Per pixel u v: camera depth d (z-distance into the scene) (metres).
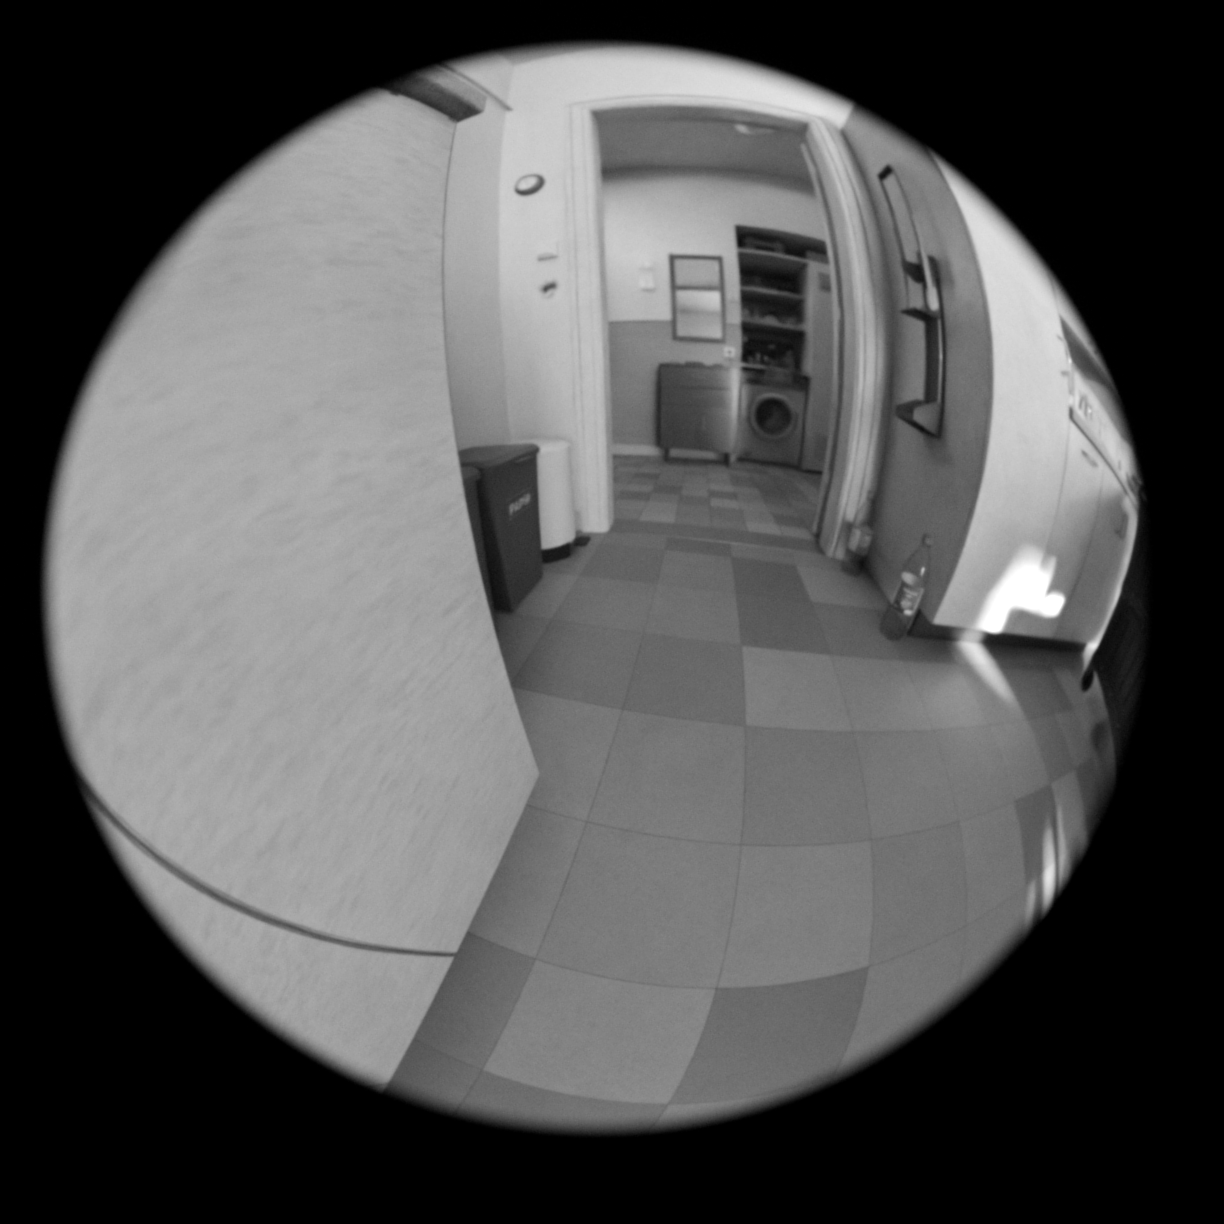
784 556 1.216
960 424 0.469
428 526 0.203
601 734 0.621
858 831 0.370
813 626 0.853
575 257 0.836
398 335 0.137
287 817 0.095
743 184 1.218
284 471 0.100
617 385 2.683
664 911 0.331
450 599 0.236
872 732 0.536
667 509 1.666
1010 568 0.472
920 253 0.272
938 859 0.248
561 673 0.764
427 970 0.156
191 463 0.055
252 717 0.090
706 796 0.494
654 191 1.492
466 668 0.263
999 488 0.407
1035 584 0.435
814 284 1.663
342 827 0.129
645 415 2.771
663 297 2.139
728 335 2.188
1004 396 0.287
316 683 0.128
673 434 2.513
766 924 0.282
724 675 0.733
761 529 1.443
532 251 0.856
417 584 0.200
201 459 0.059
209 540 0.070
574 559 1.235
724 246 1.711
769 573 1.109
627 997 0.211
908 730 0.512
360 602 0.156
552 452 1.032
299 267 0.060
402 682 0.192
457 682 0.252
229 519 0.078
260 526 0.094
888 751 0.486
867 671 0.684
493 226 0.765
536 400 1.211
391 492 0.168
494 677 0.309
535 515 0.990
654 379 2.575
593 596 1.028
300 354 0.087
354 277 0.091
